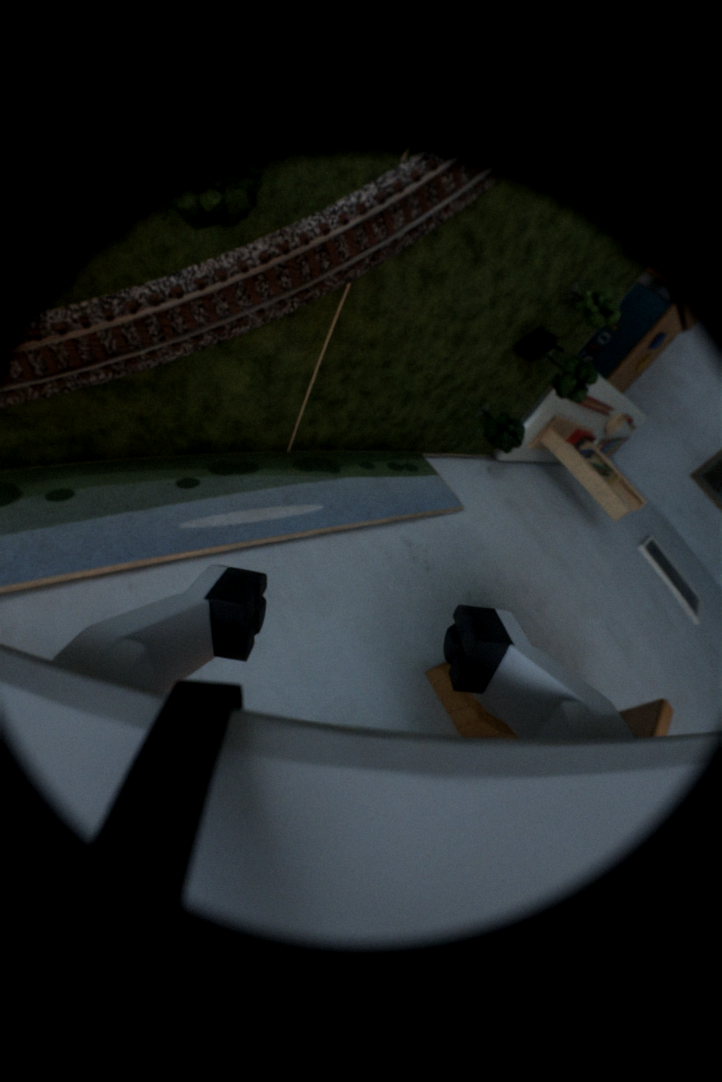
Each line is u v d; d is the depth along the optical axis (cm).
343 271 30.7
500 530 70.4
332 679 35.5
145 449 37.7
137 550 31.4
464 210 29.4
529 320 49.3
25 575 24.7
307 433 49.9
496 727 33.0
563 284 44.7
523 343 52.5
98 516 31.5
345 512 48.2
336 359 40.8
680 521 176.6
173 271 23.7
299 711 31.9
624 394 188.4
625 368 158.7
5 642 23.1
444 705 38.8
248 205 16.3
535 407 80.5
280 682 32.9
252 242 24.8
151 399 32.9
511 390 65.4
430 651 43.3
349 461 56.4
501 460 96.4
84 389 27.8
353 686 36.0
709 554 165.2
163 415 35.4
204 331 29.6
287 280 29.1
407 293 36.6
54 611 26.7
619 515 75.9
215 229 22.4
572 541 85.2
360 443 58.1
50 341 21.9
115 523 31.9
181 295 25.3
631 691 57.5
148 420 34.8
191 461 41.6
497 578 59.5
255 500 42.3
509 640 7.2
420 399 55.4
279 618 37.2
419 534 57.2
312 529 43.5
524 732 6.7
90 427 31.4
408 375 49.2
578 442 105.9
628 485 96.1
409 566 51.4
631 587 87.2
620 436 134.1
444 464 77.6
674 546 149.6
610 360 159.1
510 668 7.1
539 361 60.7
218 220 17.5
